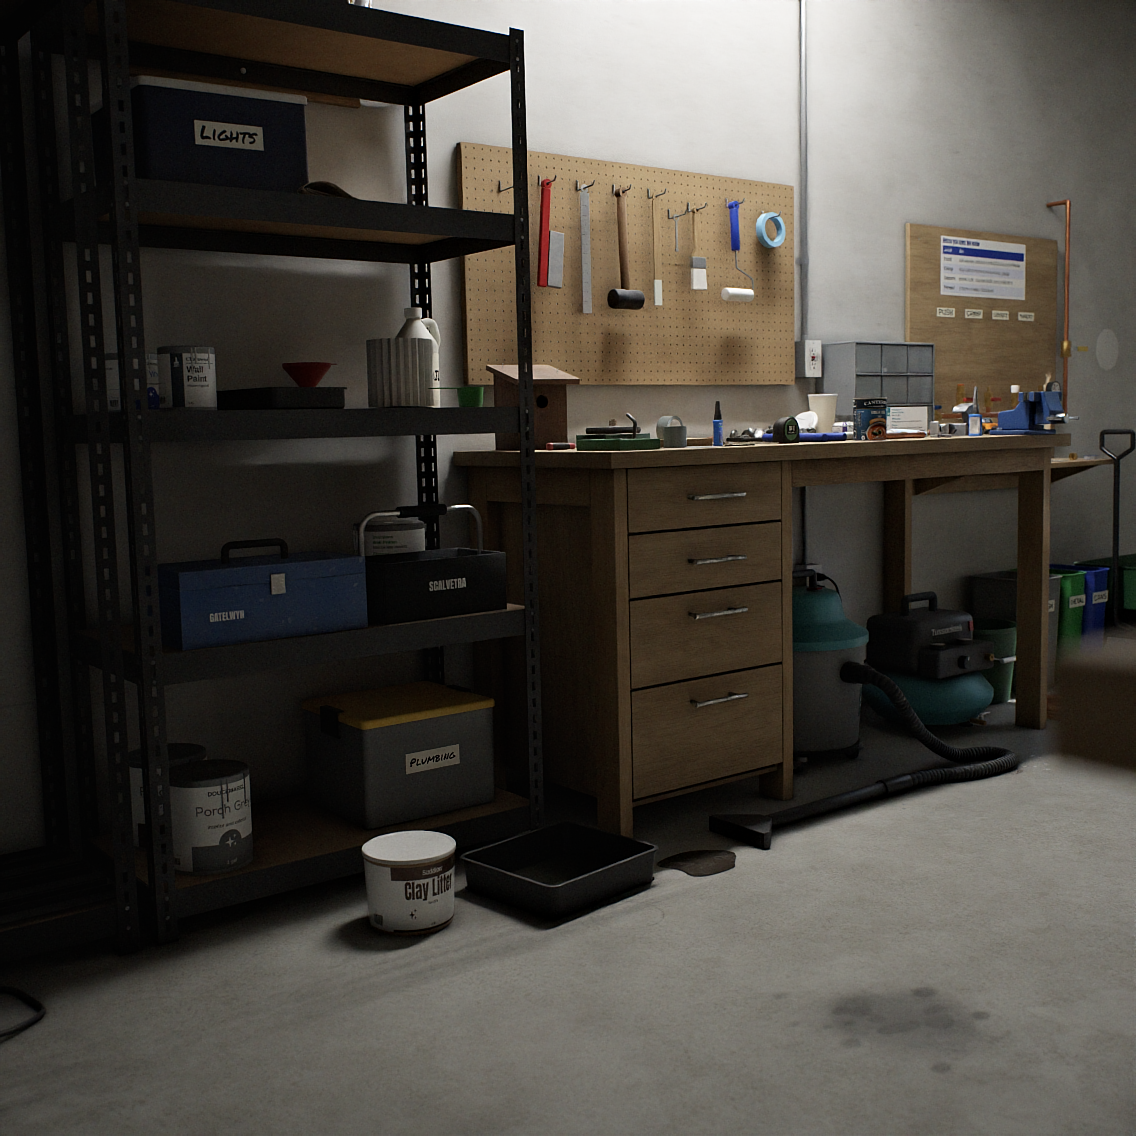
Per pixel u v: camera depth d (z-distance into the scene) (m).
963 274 4.564
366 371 3.193
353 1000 2.221
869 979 2.256
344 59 2.932
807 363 4.071
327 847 2.726
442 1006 2.190
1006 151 4.699
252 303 3.002
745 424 3.994
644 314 3.685
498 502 3.350
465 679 3.433
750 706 3.225
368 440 3.209
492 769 3.017
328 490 3.153
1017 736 3.934
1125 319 5.256
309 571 2.638
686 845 2.993
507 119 3.391
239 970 2.356
